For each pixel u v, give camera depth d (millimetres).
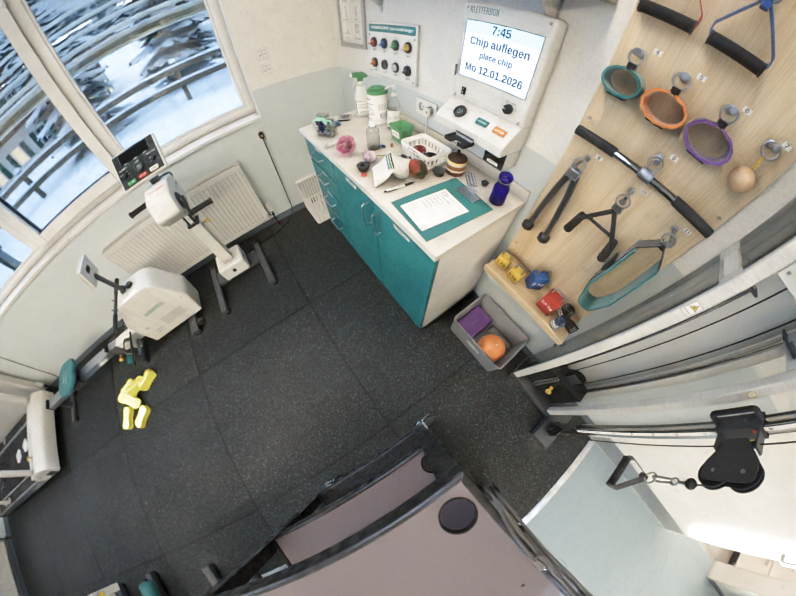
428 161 886
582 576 740
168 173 938
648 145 403
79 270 665
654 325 484
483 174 940
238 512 927
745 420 259
